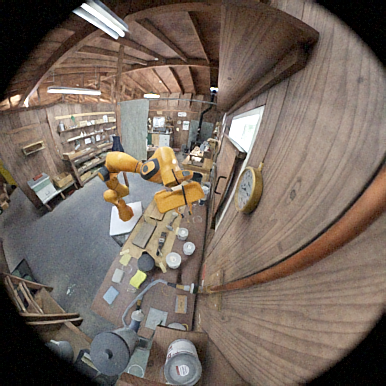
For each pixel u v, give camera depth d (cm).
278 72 10.0
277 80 12.1
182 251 68.6
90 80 158.3
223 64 16.2
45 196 86.5
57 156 120.5
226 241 32.9
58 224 92.7
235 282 12.4
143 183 259.1
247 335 6.4
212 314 19.5
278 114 14.7
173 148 518.2
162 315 31.2
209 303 23.0
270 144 18.0
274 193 15.1
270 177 17.1
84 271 69.0
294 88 9.0
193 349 9.4
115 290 33.1
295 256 5.4
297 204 9.7
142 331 21.2
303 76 6.5
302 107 8.5
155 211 91.3
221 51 11.3
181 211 100.3
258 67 13.4
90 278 66.9
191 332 15.1
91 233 115.8
